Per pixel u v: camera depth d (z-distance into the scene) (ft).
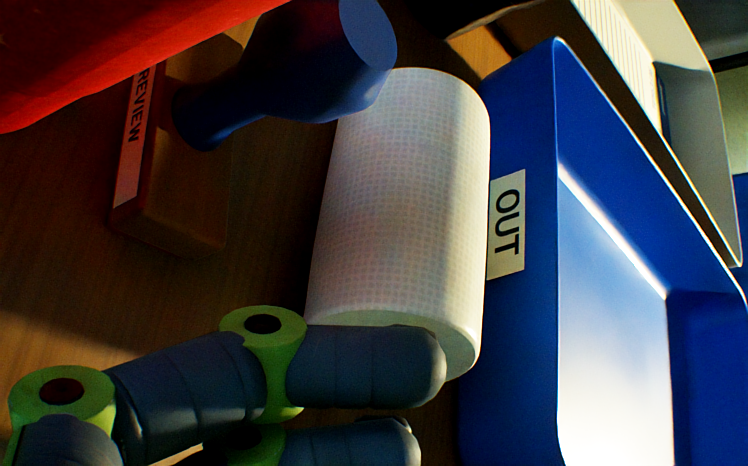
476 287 0.683
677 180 1.412
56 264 0.542
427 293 0.641
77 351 0.537
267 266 0.710
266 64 0.522
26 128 0.547
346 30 0.507
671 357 1.471
